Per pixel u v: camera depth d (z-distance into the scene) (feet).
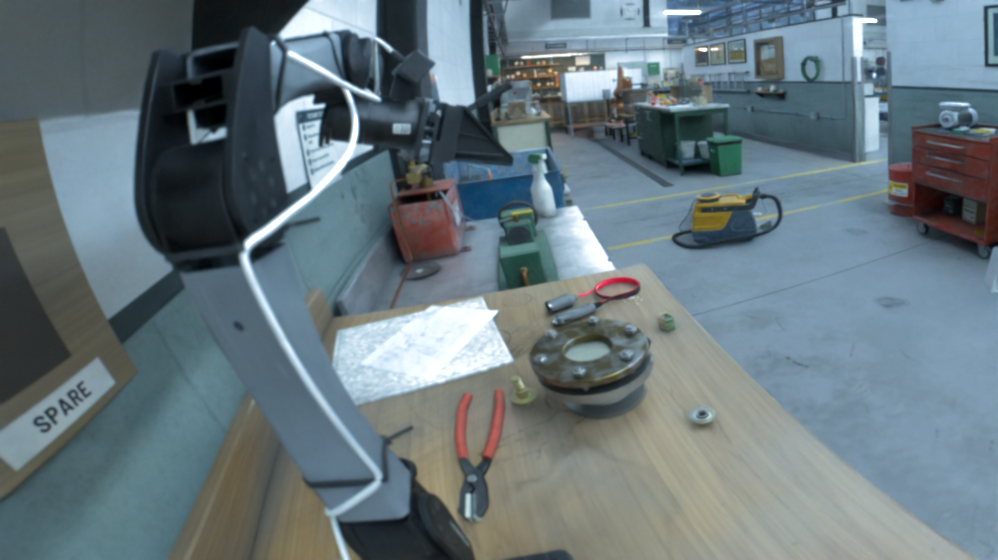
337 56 0.811
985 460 3.688
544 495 0.946
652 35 45.282
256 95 0.405
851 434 4.252
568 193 13.426
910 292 7.627
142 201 0.190
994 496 3.177
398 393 1.238
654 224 11.431
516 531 0.768
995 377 5.095
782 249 9.770
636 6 43.521
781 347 6.041
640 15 44.118
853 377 5.313
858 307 7.175
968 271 8.336
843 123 19.025
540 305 2.191
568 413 1.370
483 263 3.325
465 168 6.904
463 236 3.875
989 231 8.634
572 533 0.818
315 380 0.411
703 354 1.846
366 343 1.511
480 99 3.914
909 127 12.939
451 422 1.177
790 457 1.238
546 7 38.521
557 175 5.842
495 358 1.632
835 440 4.163
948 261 8.856
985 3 10.211
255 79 0.400
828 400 4.862
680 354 1.838
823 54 19.335
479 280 3.000
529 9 37.615
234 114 0.340
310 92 0.721
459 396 1.340
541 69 39.401
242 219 0.335
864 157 19.010
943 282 7.942
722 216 9.949
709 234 9.983
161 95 0.244
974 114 9.885
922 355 5.731
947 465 3.681
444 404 1.268
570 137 29.177
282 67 0.488
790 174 16.976
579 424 1.318
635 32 44.050
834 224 11.347
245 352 0.316
